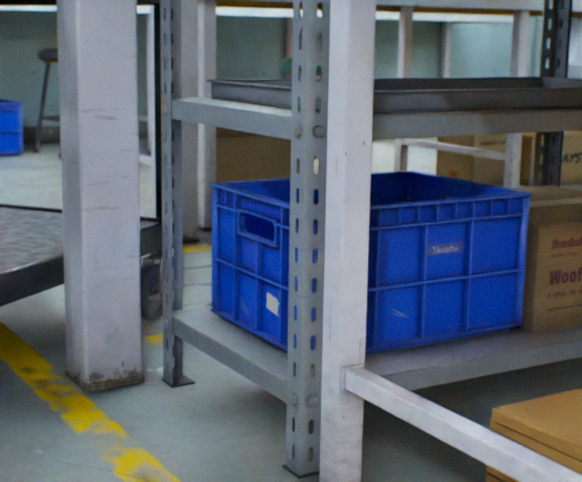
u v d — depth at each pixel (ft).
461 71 22.321
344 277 3.998
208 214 9.946
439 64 21.988
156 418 5.096
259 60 19.797
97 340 5.450
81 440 4.807
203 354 6.131
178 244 5.546
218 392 5.480
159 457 4.625
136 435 4.876
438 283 4.980
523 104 4.876
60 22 5.306
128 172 5.370
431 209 4.877
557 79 6.345
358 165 3.937
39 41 17.605
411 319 4.935
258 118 4.485
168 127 5.302
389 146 18.117
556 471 3.135
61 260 5.686
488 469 4.154
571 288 5.321
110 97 5.248
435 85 6.054
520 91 4.852
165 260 5.485
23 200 11.700
